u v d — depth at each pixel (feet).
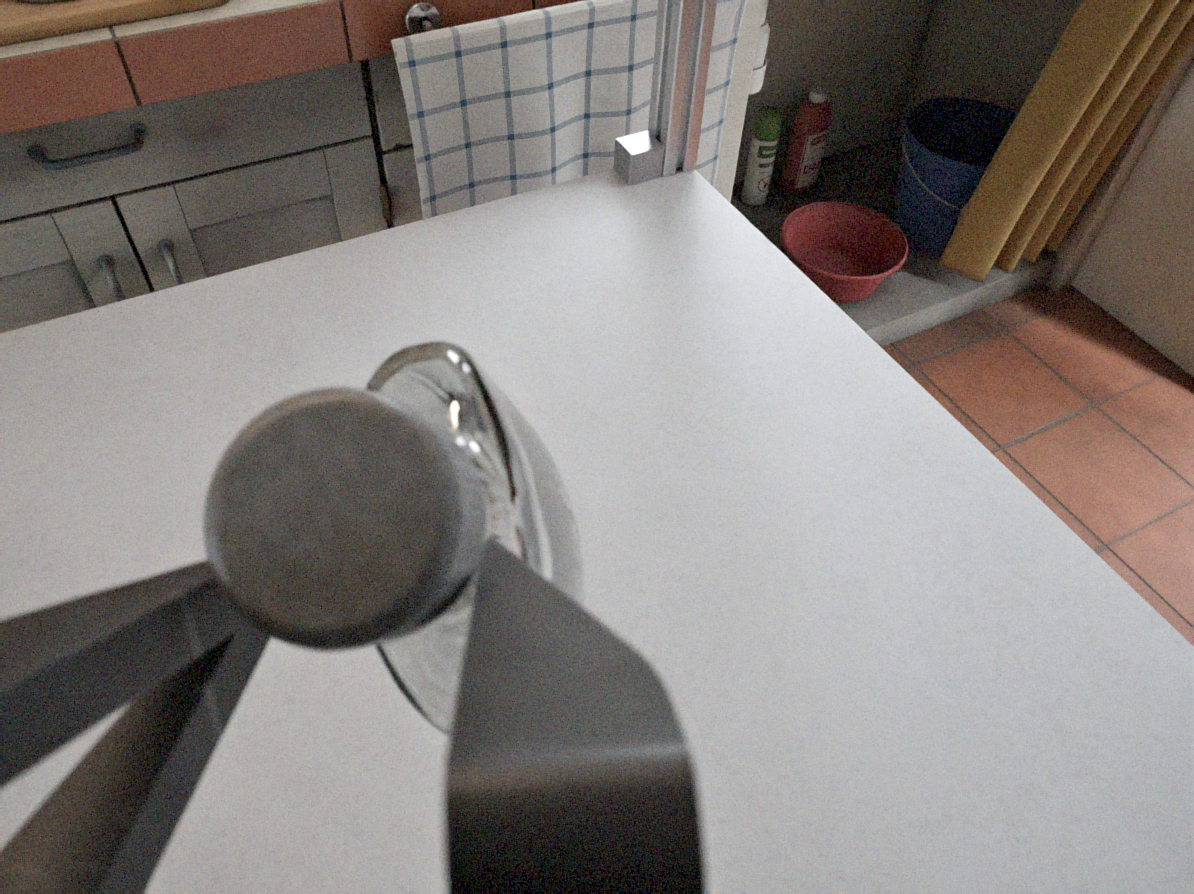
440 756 1.779
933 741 1.833
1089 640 1.996
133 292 3.496
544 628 0.326
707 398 2.440
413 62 2.877
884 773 1.786
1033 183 5.524
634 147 3.024
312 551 0.362
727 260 2.835
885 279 6.347
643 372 2.497
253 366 2.462
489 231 2.891
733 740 1.820
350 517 0.363
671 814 0.221
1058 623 2.022
